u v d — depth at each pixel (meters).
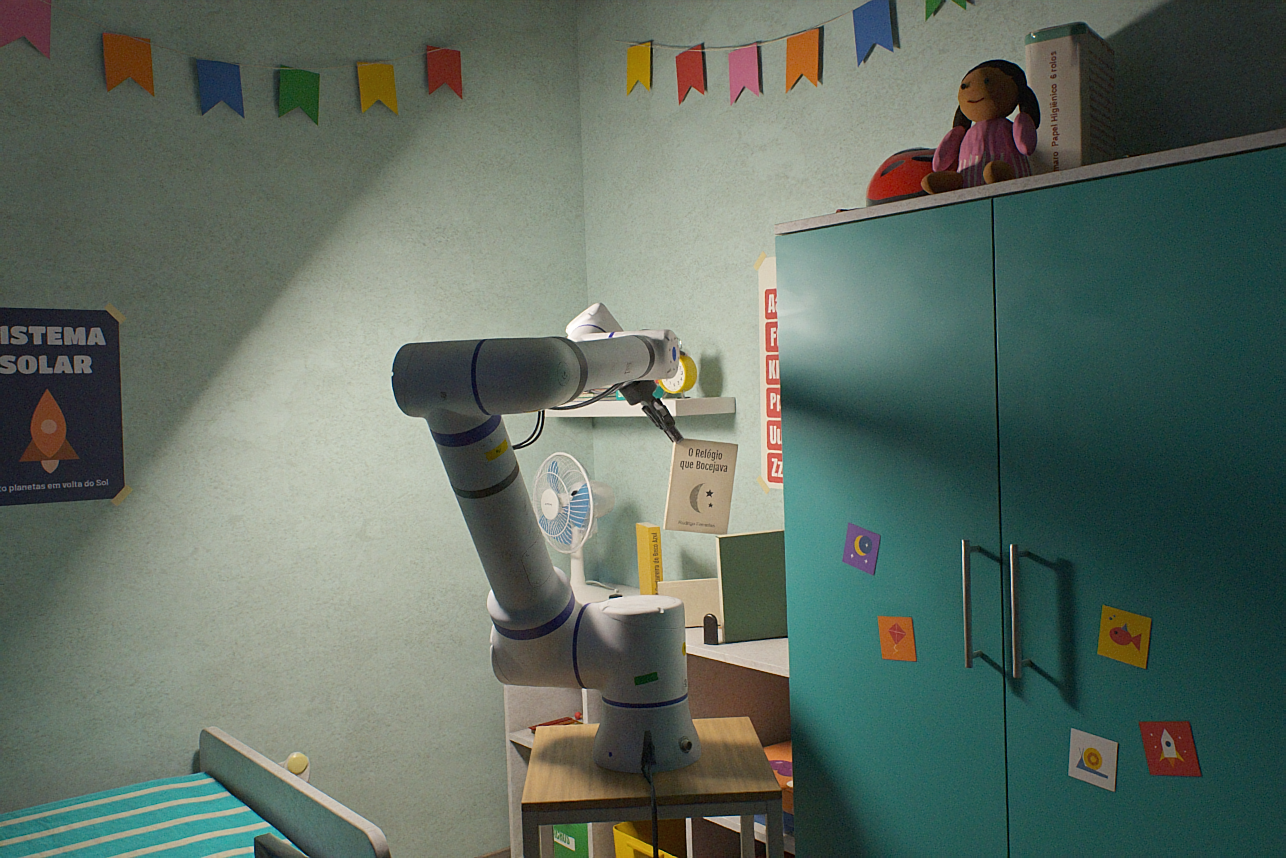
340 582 2.923
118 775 2.600
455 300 3.120
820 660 2.012
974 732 1.768
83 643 2.552
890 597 1.883
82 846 2.200
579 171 3.369
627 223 3.225
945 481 1.785
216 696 2.733
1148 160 1.506
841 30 2.583
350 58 2.928
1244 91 1.915
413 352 1.805
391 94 2.983
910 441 1.834
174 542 2.671
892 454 1.863
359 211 2.947
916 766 1.860
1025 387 1.666
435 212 3.080
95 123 2.558
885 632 1.894
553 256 3.316
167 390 2.658
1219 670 1.470
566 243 3.343
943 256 1.765
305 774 2.838
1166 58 2.014
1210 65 1.956
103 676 2.579
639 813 1.922
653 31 3.092
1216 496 1.461
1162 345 1.505
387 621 3.004
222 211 2.732
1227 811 1.471
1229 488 1.447
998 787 1.740
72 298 2.533
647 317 3.178
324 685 2.899
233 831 2.256
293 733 2.851
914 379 1.821
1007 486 1.699
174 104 2.663
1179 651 1.509
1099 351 1.574
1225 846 1.476
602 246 3.321
